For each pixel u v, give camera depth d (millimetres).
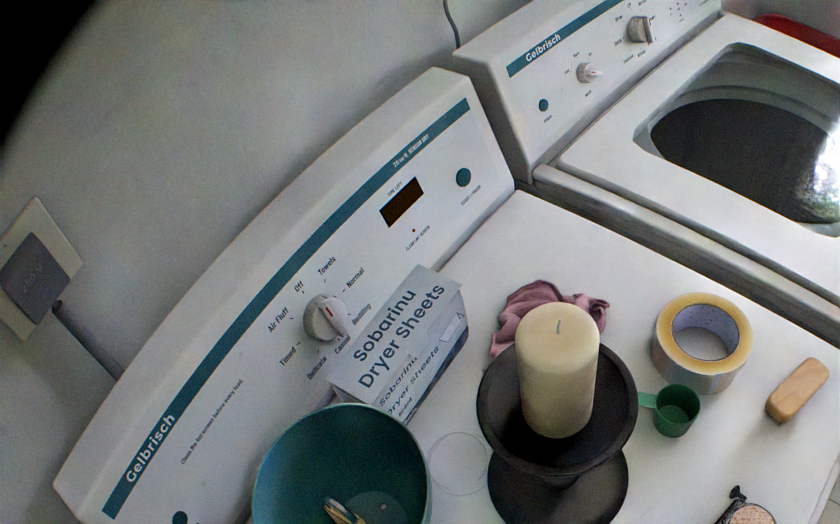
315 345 648
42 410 466
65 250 412
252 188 648
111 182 432
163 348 502
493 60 710
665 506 701
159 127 454
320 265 616
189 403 521
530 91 788
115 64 350
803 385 742
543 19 759
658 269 819
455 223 773
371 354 607
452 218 765
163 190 511
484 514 671
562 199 882
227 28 453
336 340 673
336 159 613
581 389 470
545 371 433
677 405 744
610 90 935
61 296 436
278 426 635
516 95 769
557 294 766
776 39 1083
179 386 508
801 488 730
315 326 618
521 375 462
